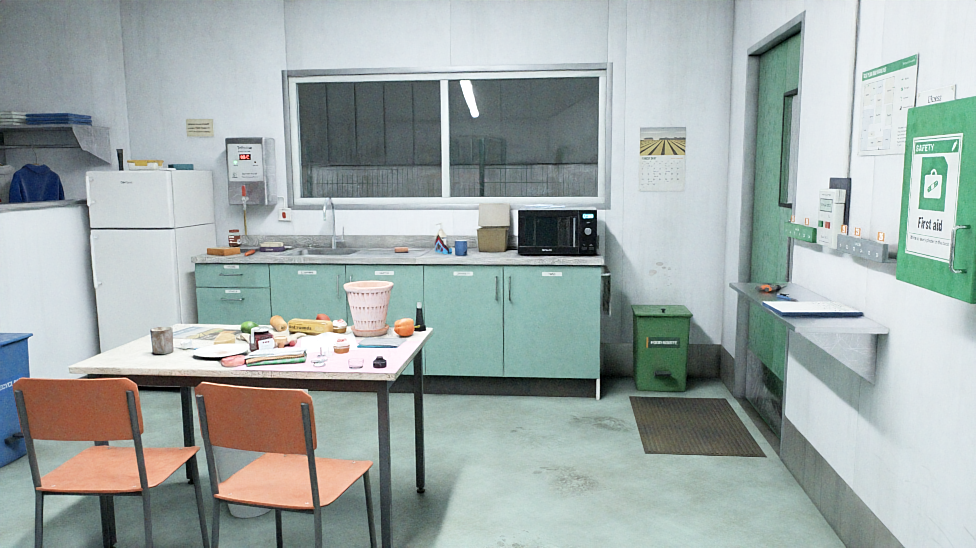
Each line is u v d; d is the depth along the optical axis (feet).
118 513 10.188
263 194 16.418
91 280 15.970
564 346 14.928
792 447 11.280
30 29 17.127
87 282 15.836
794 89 11.952
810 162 10.574
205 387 6.996
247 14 16.557
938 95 6.911
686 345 15.412
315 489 6.962
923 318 7.213
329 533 9.577
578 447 12.504
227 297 15.527
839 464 9.381
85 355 15.787
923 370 7.205
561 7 15.840
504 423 13.728
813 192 10.437
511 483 11.075
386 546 8.725
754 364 14.373
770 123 13.387
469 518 9.963
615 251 16.453
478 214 16.653
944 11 6.853
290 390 6.752
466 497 10.609
